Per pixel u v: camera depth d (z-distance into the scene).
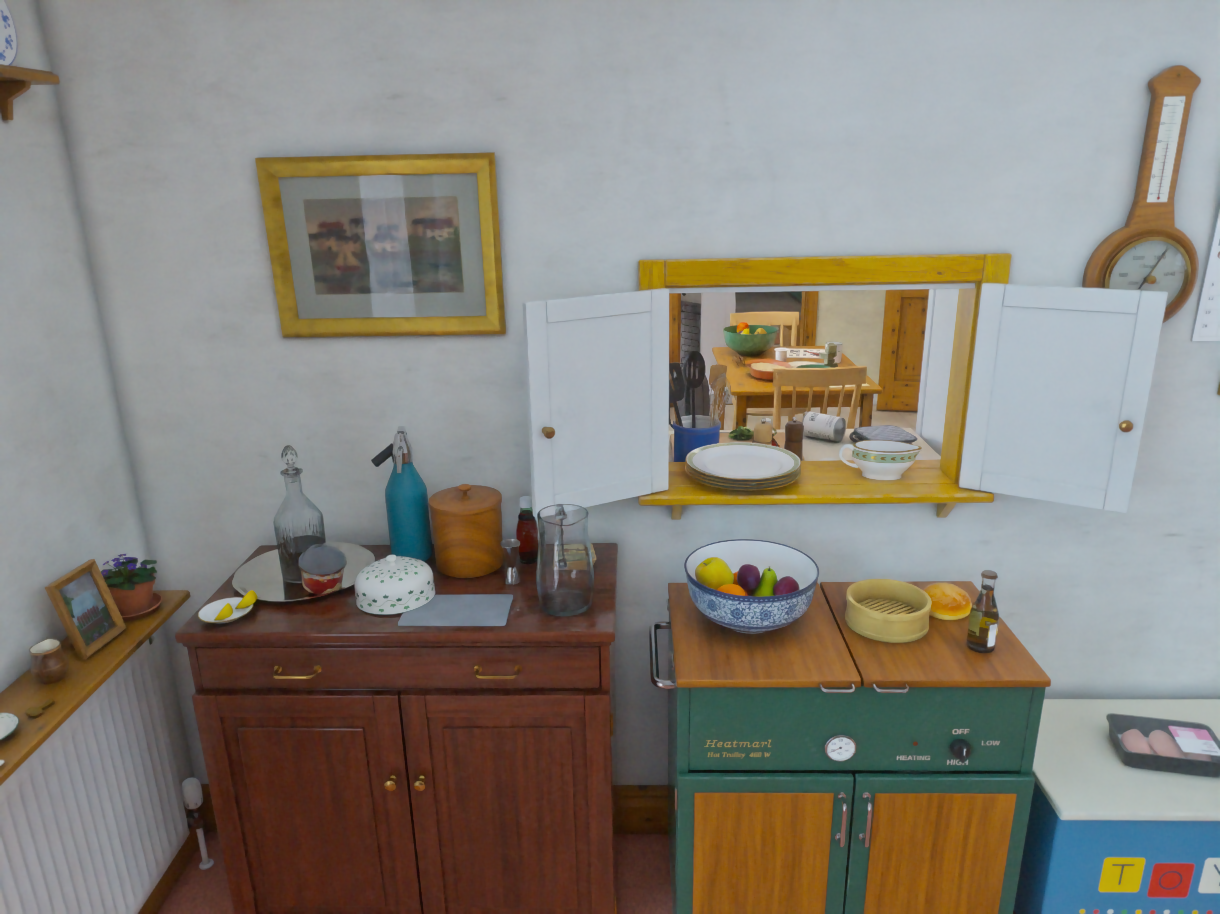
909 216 1.861
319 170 1.843
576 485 1.914
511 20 1.764
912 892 1.815
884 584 1.926
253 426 2.055
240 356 2.002
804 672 1.697
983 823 1.755
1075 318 1.792
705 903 1.841
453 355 1.987
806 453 2.533
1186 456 2.011
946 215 1.858
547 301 1.760
